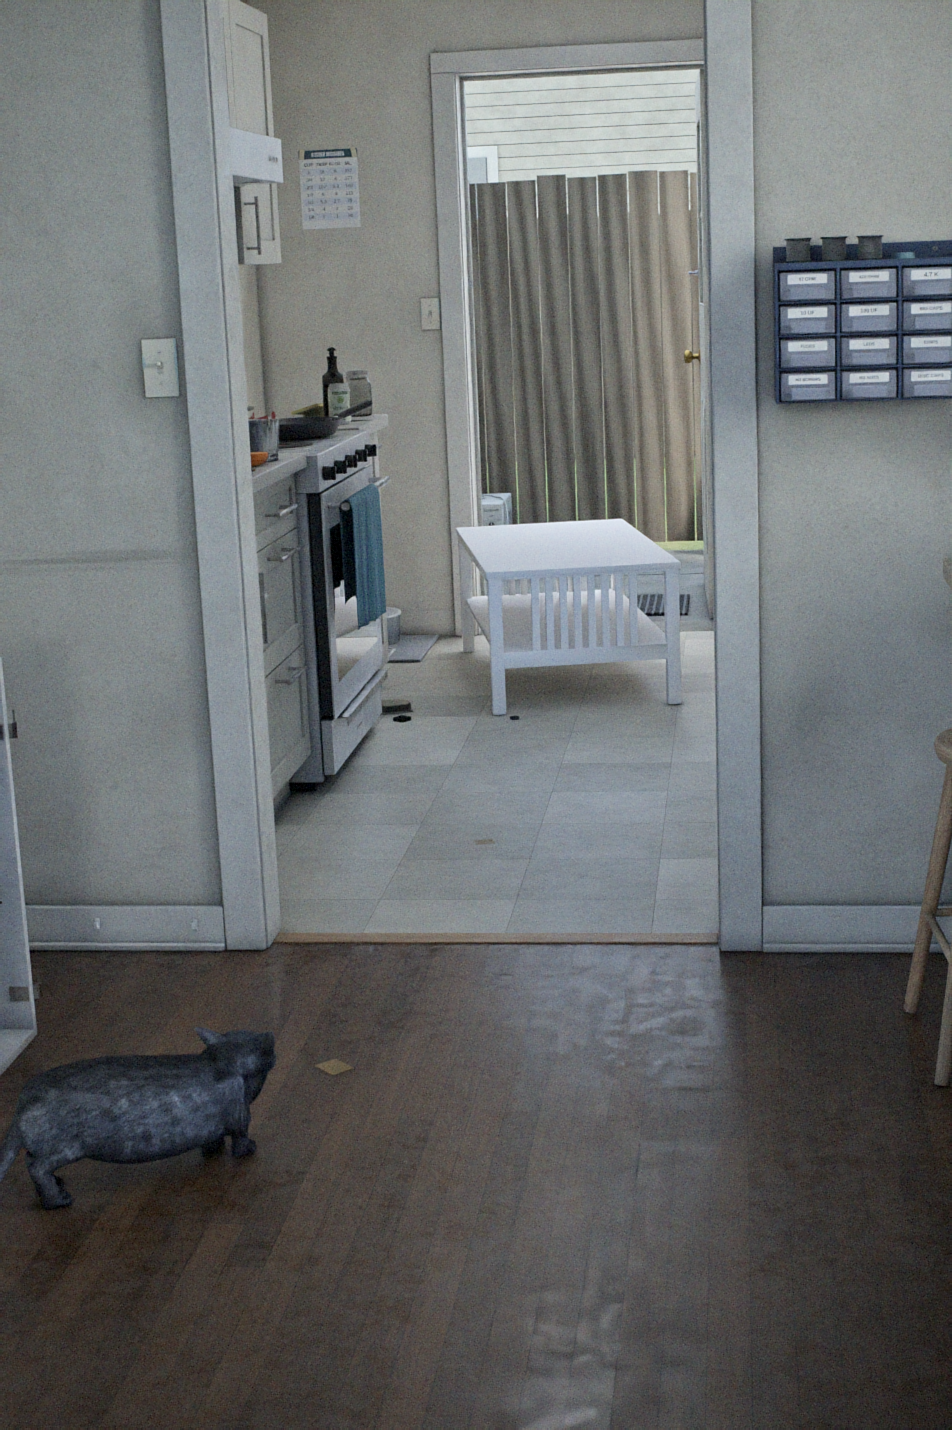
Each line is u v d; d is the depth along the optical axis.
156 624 4.072
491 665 6.222
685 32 7.048
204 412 3.945
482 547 6.697
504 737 5.966
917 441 3.805
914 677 3.905
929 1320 2.628
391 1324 2.679
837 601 3.891
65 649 4.108
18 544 4.071
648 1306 2.697
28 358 3.984
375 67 7.206
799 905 4.025
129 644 4.089
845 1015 3.692
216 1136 3.173
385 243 7.340
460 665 7.060
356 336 7.428
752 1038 3.604
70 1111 3.037
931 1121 3.228
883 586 3.874
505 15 7.110
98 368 3.971
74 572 4.070
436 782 5.481
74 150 3.881
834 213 3.732
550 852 4.790
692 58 7.045
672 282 9.327
